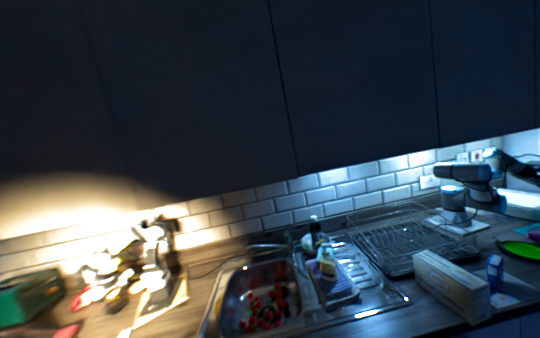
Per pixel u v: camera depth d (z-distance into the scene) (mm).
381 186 1102
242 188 640
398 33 629
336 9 601
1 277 960
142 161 599
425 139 684
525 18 666
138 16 551
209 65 585
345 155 662
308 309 636
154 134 593
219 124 608
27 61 537
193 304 752
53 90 552
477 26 652
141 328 686
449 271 549
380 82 643
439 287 566
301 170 653
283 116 625
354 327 548
